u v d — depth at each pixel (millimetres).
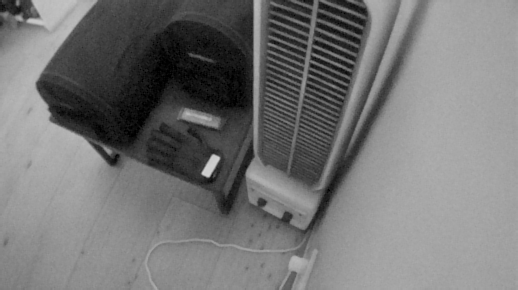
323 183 754
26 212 1049
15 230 1014
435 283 124
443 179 161
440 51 229
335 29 408
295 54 463
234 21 616
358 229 349
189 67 712
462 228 120
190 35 630
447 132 175
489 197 105
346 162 749
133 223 1043
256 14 426
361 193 412
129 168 1131
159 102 819
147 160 749
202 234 1028
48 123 1222
